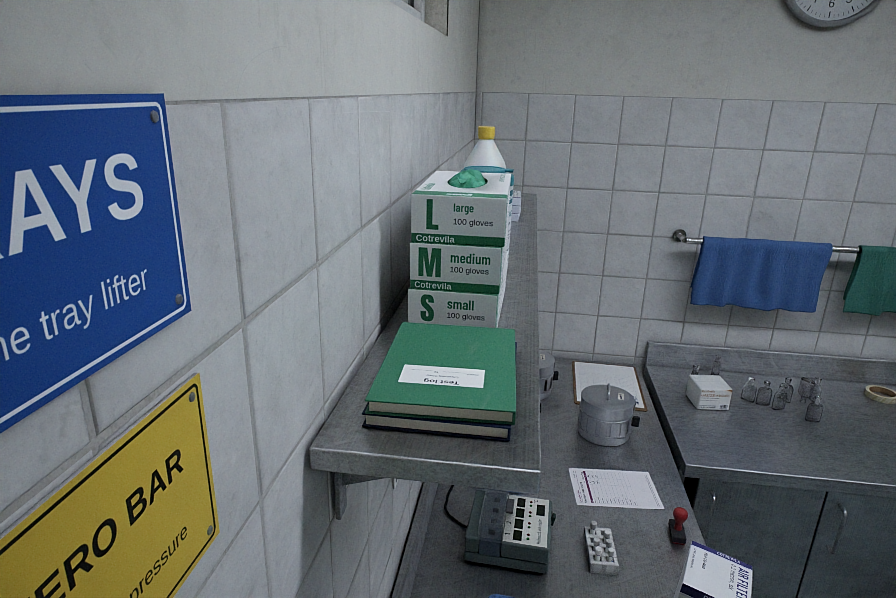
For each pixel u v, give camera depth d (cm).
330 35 55.8
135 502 30.6
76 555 26.6
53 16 23.9
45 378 24.1
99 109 26.1
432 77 112.5
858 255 191.3
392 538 105.5
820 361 208.9
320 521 62.9
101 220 26.7
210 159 36.2
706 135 191.8
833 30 177.6
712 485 164.1
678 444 169.3
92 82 26.3
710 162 194.5
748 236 200.4
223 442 40.4
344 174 62.7
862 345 207.4
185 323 34.8
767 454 165.7
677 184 198.0
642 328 216.1
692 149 193.8
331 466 56.5
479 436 58.4
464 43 157.6
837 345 208.4
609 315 216.3
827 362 208.7
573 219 206.6
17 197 22.2
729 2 178.9
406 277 100.4
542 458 161.1
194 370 36.2
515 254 124.0
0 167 21.4
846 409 190.9
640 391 197.9
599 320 217.4
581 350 222.2
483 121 199.9
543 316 219.9
